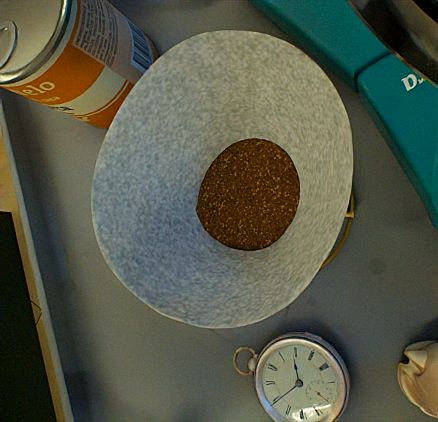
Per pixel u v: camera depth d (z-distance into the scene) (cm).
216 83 20.1
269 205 21.4
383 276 23.9
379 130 24.1
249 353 26.1
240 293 18.7
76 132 32.2
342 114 16.1
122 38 25.8
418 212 23.6
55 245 31.6
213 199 22.5
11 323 130.2
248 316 16.9
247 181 21.9
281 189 21.3
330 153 17.6
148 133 20.6
